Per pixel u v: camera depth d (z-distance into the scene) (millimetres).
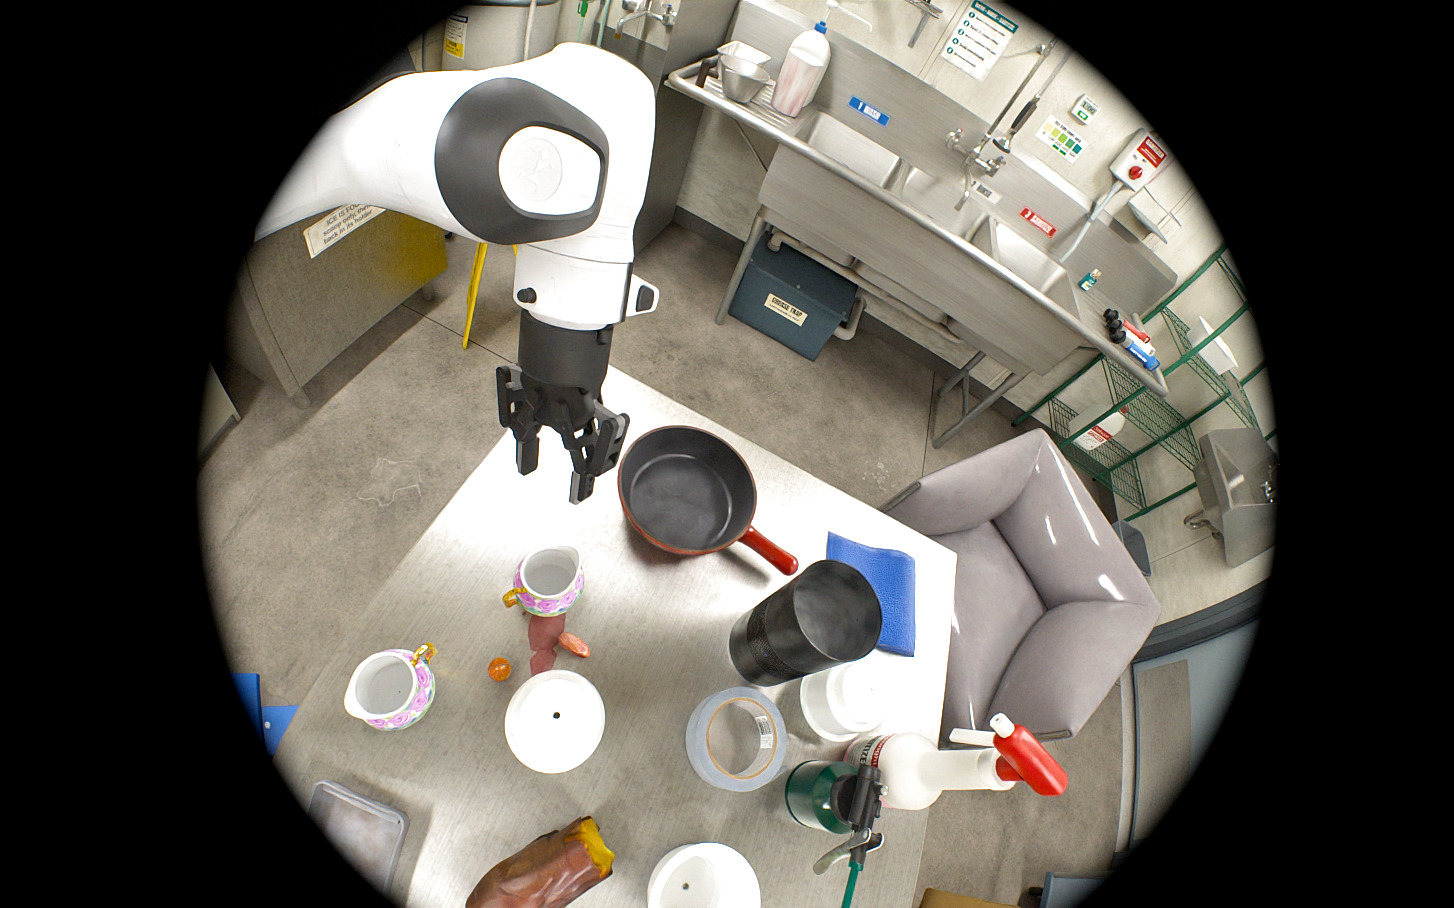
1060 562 1379
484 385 1671
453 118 203
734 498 708
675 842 479
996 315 1716
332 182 243
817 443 2105
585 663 539
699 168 2290
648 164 322
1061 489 1404
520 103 216
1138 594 1289
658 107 1632
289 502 1247
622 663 554
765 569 681
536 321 352
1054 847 1536
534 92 223
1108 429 2222
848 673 562
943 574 794
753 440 1984
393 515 1350
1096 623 1203
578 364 369
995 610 1329
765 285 2128
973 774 414
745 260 1957
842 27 1647
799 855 512
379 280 1384
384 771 416
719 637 610
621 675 547
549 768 473
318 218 1039
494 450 626
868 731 615
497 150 217
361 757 414
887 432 2307
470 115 205
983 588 1348
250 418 1301
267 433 1306
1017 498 1476
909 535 810
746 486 693
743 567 671
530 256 321
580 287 331
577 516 622
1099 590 1329
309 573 1187
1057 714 999
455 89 205
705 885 458
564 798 465
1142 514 2351
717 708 523
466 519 570
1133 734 1928
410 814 407
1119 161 1580
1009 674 1226
